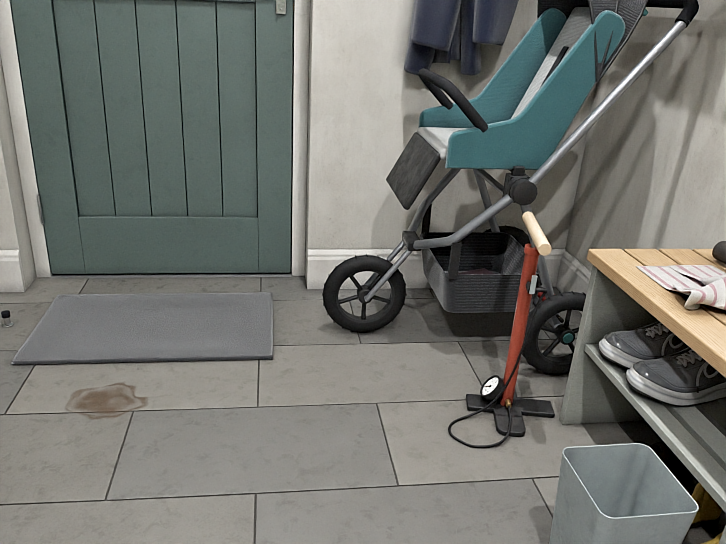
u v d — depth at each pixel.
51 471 1.321
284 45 1.983
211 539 1.180
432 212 2.170
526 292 1.469
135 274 2.237
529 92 1.834
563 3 1.779
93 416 1.498
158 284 2.184
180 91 2.017
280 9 1.930
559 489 1.111
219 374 1.692
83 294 2.062
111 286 2.150
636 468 1.141
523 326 1.506
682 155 1.630
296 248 2.267
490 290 1.764
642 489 1.131
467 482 1.361
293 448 1.431
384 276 1.839
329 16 1.873
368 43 1.918
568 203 2.223
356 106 1.991
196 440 1.439
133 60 1.954
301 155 2.133
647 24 1.773
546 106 1.555
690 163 1.598
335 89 1.961
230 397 1.599
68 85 1.959
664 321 1.131
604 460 1.128
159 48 1.950
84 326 1.878
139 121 2.031
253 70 2.013
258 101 2.043
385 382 1.697
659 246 1.732
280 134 2.095
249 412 1.546
